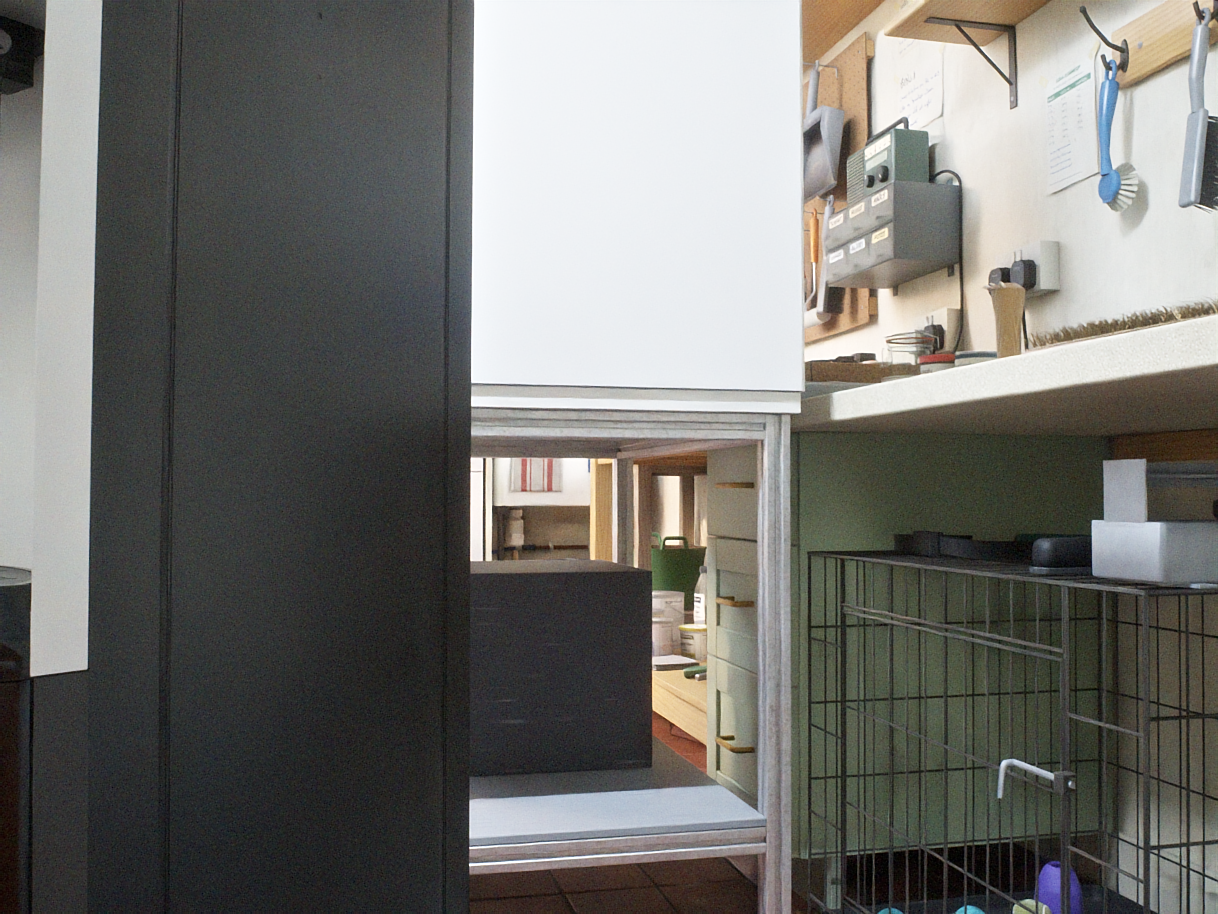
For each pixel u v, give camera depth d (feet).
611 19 4.883
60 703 1.595
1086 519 6.202
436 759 2.251
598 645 5.853
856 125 9.340
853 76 9.399
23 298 1.960
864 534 5.906
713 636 6.933
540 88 4.802
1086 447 6.218
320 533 2.010
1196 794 5.675
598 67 4.862
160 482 1.740
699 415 4.965
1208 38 5.413
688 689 8.705
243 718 1.861
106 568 1.660
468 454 2.350
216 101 1.837
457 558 2.316
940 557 5.315
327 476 2.026
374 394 2.127
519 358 4.742
